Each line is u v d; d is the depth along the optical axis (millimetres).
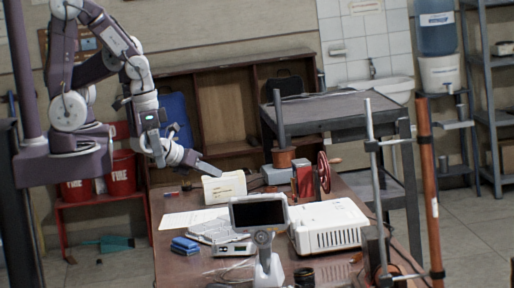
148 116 2987
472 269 5886
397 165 7553
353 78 7415
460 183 7620
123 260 6911
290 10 7300
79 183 7059
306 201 3968
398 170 7560
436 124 7200
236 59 7128
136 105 3017
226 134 7374
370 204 4839
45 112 7228
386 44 7402
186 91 7298
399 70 7441
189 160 3206
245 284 3204
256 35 7302
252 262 3407
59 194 7297
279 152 4375
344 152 7497
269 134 5414
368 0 7341
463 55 7481
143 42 7227
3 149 3074
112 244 7300
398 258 3258
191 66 7065
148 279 6457
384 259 2435
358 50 7388
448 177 7603
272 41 7320
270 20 7296
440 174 7331
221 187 4183
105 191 7267
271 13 7290
